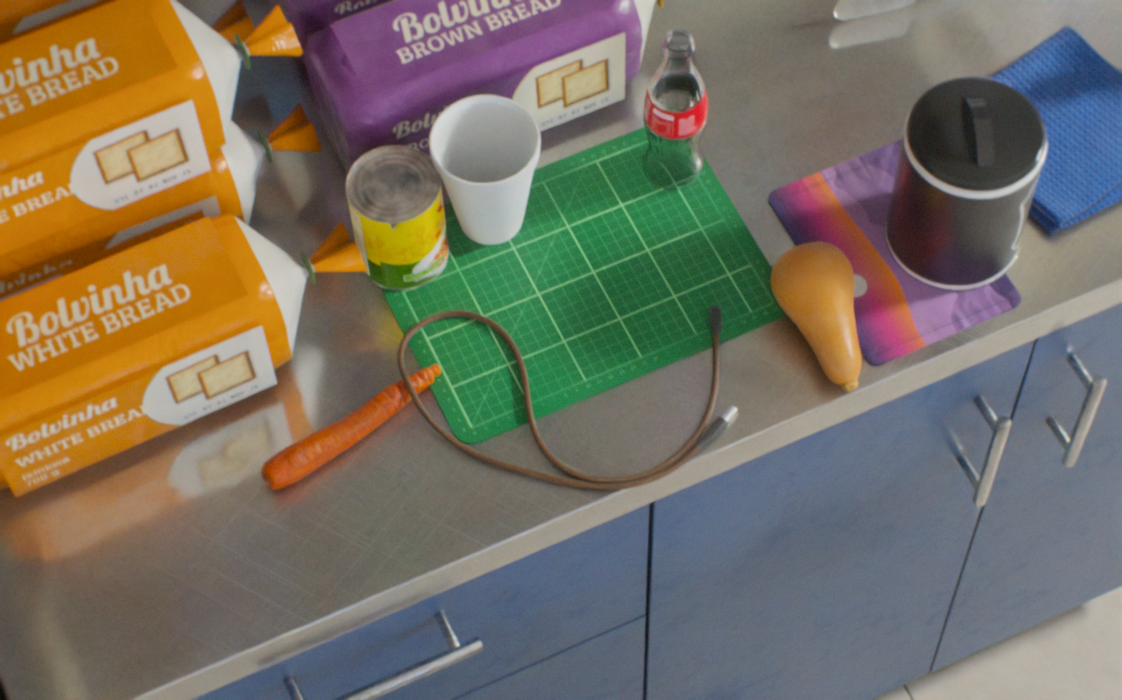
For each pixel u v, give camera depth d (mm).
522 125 1821
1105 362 2007
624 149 1926
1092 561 2460
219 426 1800
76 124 1664
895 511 2080
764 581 2079
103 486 1775
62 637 1711
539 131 1922
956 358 1836
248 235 1756
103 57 1682
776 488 1914
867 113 1944
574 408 1803
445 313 1840
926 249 1813
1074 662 2650
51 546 1749
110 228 1772
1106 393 2069
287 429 1798
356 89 1818
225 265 1732
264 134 1943
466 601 1823
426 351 1828
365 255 1832
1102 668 2646
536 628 1933
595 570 1887
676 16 2001
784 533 2005
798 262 1792
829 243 1875
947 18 1994
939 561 2244
